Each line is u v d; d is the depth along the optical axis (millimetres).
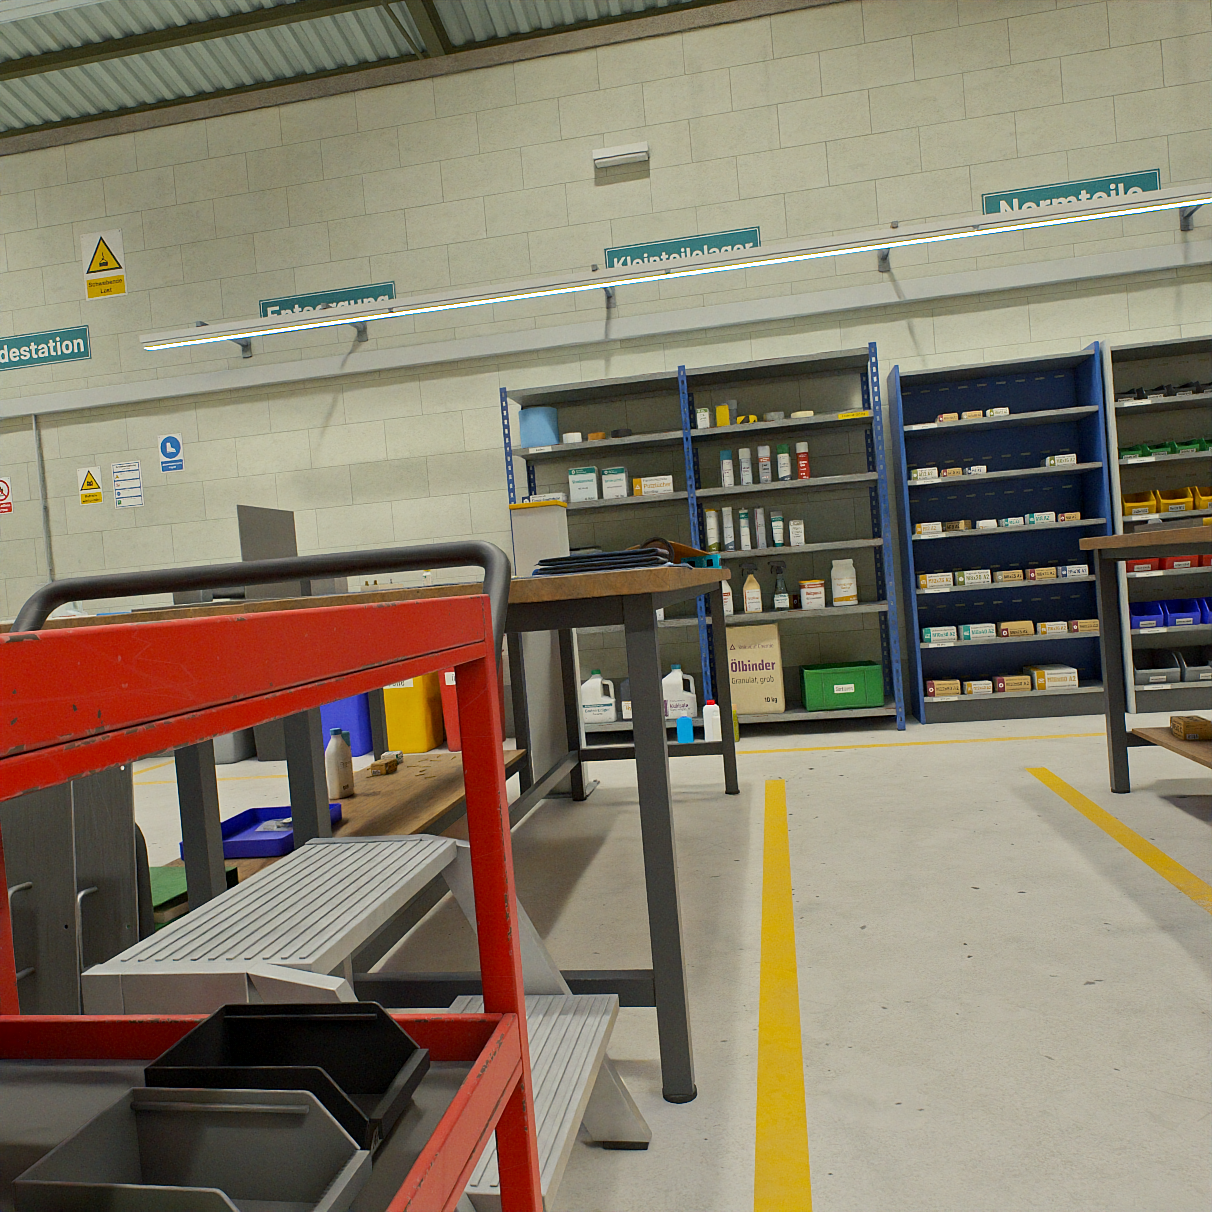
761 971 2133
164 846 3795
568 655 3968
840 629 5514
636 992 1640
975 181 5296
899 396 5074
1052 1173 1363
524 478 5801
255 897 1299
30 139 6264
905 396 5397
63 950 1373
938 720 5113
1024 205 5255
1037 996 1905
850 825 3265
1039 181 5239
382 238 5897
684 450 5131
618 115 5620
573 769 3983
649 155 5585
